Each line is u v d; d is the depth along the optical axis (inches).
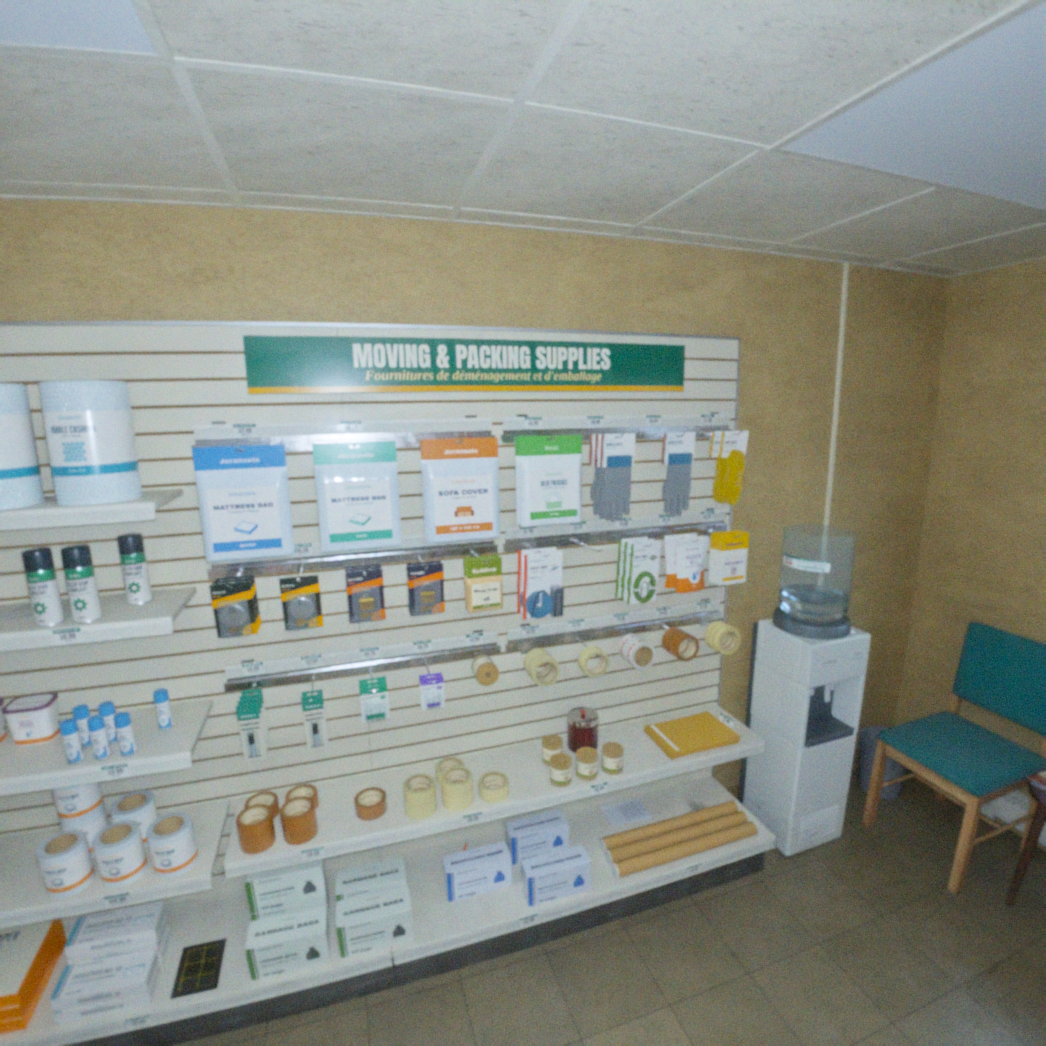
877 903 79.24
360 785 75.59
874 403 95.77
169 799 70.00
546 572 73.44
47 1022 55.71
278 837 65.79
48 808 65.50
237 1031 63.01
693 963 71.59
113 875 57.35
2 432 50.40
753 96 40.73
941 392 99.78
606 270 76.13
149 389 61.20
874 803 93.66
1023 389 86.63
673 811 89.97
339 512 63.04
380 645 75.16
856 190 58.47
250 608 62.67
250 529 60.26
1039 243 74.51
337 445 62.09
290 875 66.30
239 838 63.11
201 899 73.11
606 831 85.93
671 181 57.15
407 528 73.40
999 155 48.28
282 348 64.33
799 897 81.19
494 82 38.97
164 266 60.04
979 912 76.28
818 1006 64.96
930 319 96.55
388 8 31.01
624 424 80.16
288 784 74.66
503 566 78.64
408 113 42.95
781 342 87.29
